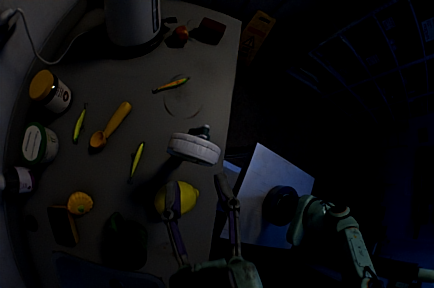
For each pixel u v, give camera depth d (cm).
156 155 33.6
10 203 11.5
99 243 25.2
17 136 15.8
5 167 11.3
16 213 13.0
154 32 30.8
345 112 224.0
